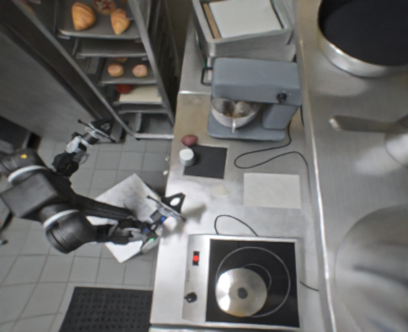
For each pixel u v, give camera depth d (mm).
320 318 815
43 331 1559
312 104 407
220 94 793
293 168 1008
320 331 803
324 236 330
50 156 1975
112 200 1370
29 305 1605
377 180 359
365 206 345
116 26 952
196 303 767
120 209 1175
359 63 384
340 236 330
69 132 1730
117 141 1878
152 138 2033
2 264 1691
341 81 424
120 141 2023
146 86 1510
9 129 1839
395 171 364
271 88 742
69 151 869
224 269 784
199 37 1075
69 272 1662
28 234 1754
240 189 976
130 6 797
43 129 1693
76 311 1573
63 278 1650
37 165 682
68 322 1558
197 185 982
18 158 665
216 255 799
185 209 947
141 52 1073
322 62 440
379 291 232
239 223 928
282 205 952
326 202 347
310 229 920
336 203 346
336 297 303
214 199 961
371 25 460
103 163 1952
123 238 760
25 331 1566
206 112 1106
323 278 319
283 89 741
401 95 413
